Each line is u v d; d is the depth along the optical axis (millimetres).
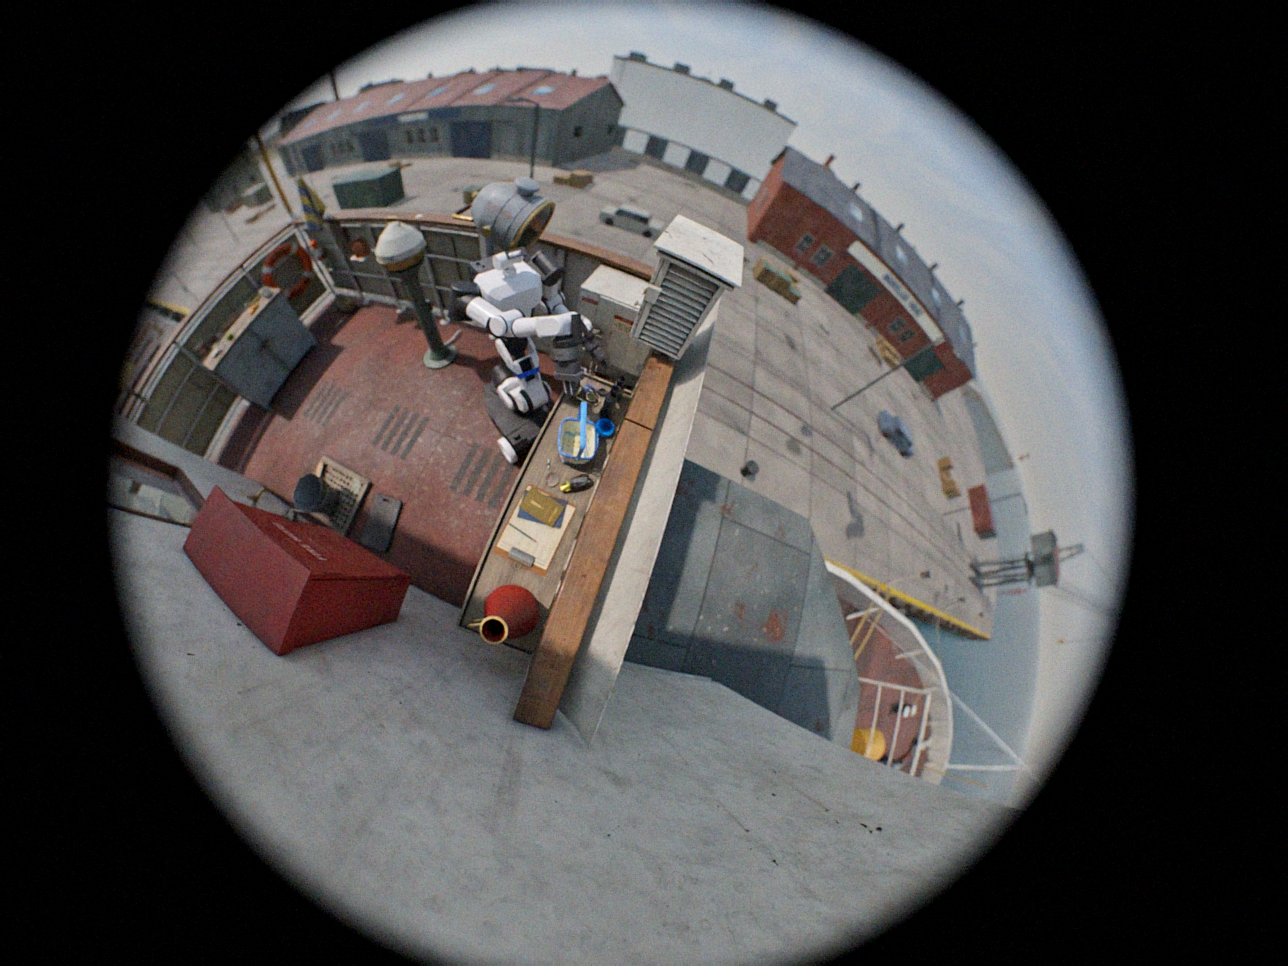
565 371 909
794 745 830
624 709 1004
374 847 114
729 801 457
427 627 1049
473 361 2117
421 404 1905
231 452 1218
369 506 1607
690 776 574
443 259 1517
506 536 1032
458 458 1881
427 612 1238
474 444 1939
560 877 189
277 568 386
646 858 258
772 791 498
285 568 397
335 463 1556
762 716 1204
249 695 175
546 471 1147
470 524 1787
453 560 1692
